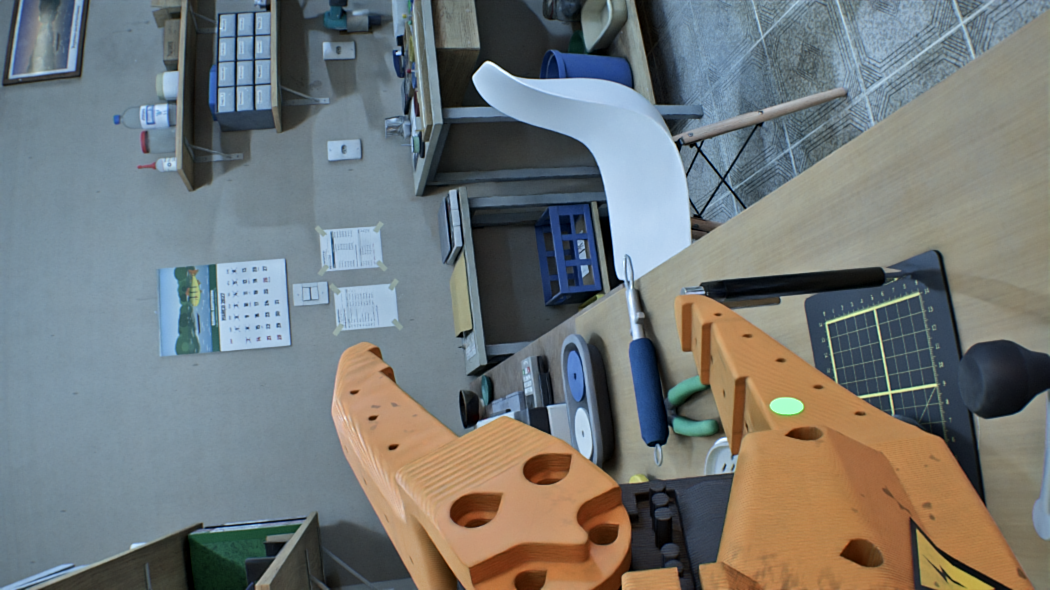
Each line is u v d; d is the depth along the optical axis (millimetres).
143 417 2318
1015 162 314
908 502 84
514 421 99
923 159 375
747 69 2072
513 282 2712
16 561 2107
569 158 2870
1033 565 311
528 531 78
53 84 2467
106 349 2333
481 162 2784
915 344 390
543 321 2706
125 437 2289
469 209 2470
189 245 2473
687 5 2373
